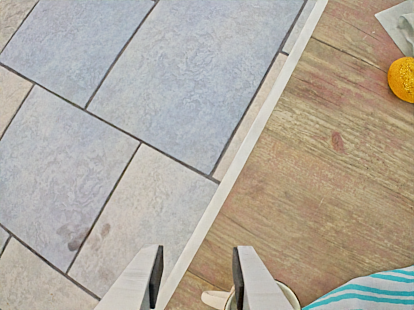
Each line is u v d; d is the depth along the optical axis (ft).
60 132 4.486
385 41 1.697
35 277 4.025
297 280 1.454
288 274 1.465
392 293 1.357
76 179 4.295
